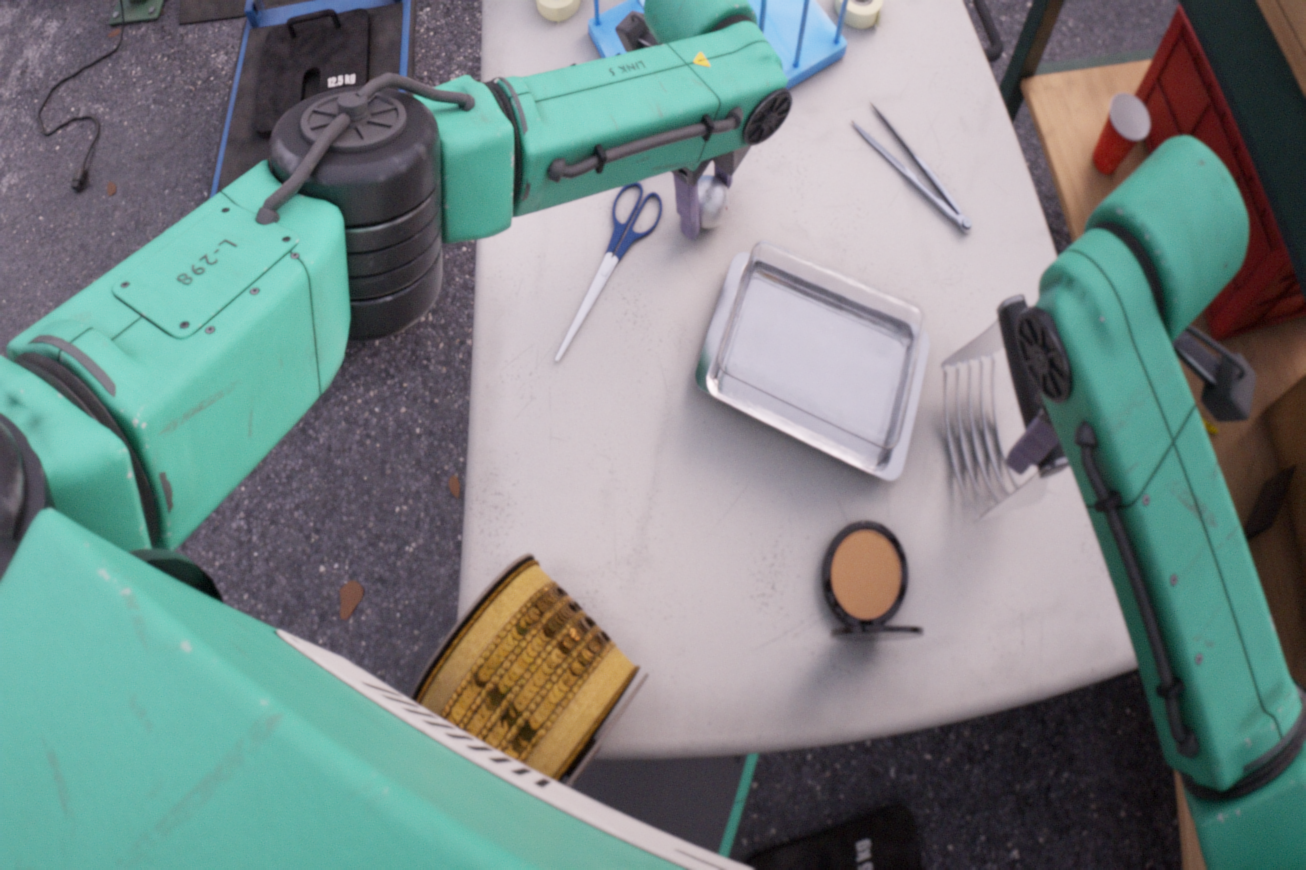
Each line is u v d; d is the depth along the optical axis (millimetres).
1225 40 536
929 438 490
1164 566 172
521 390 651
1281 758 108
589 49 846
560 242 723
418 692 444
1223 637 145
